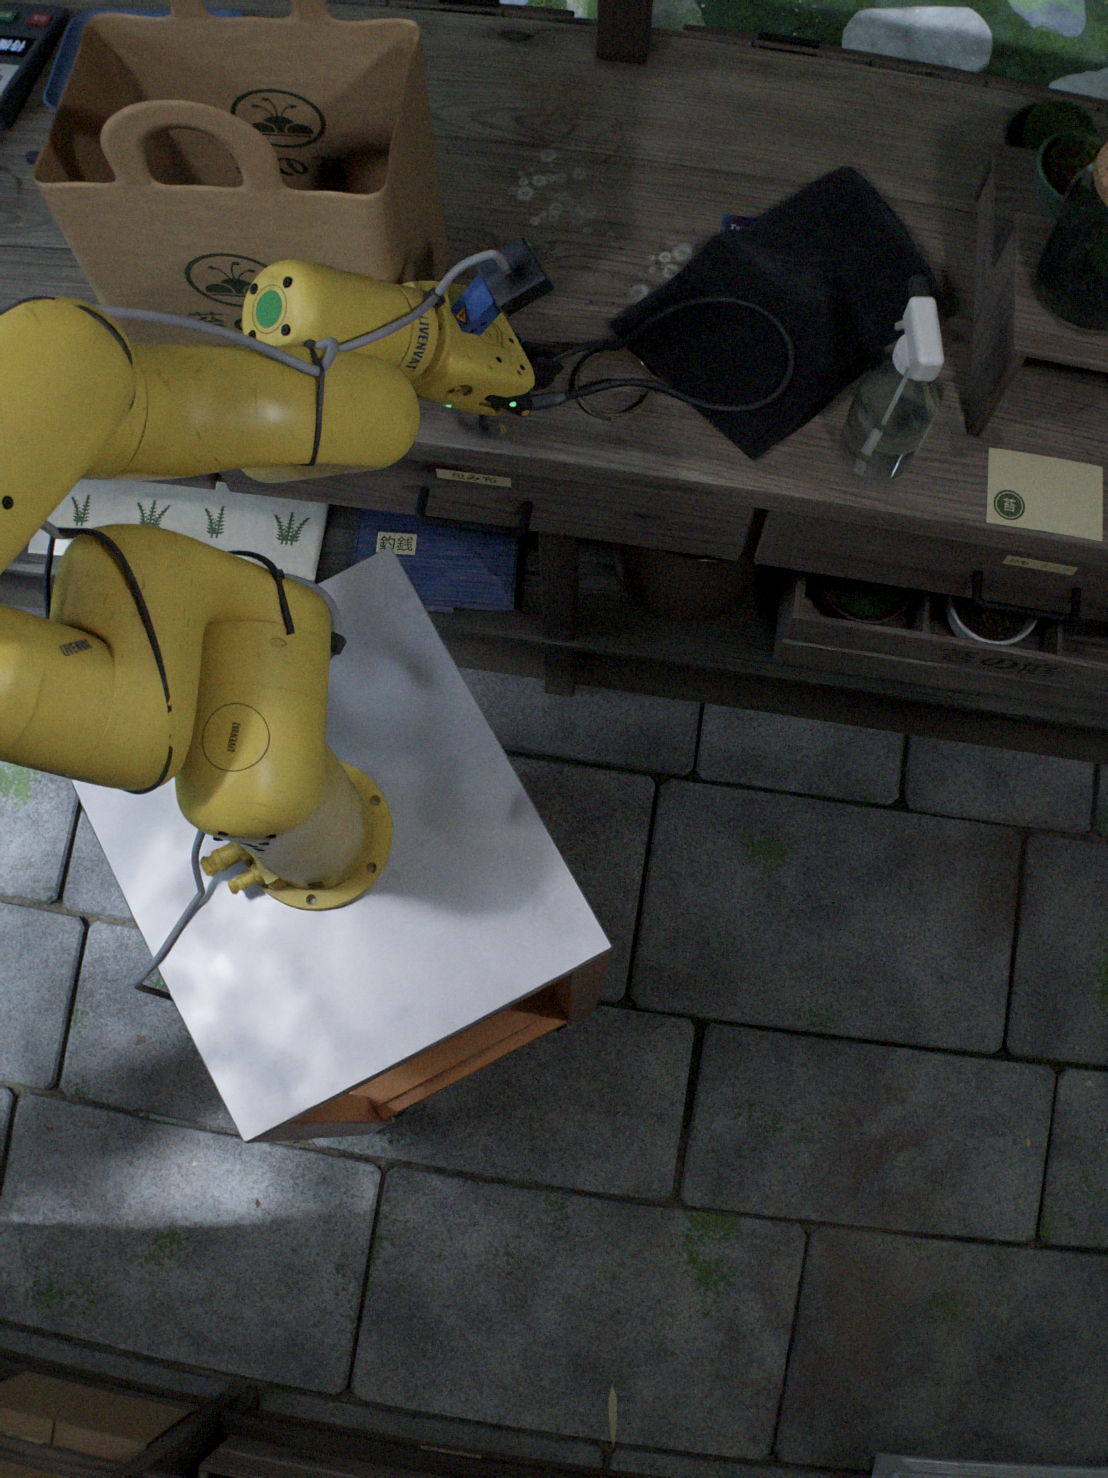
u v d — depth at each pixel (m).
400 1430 1.858
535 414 1.299
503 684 2.113
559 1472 1.662
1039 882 2.039
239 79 1.115
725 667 1.857
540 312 1.325
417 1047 1.156
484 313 1.063
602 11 1.323
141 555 0.833
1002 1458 1.839
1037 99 1.391
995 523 1.270
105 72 1.099
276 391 0.869
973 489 1.280
